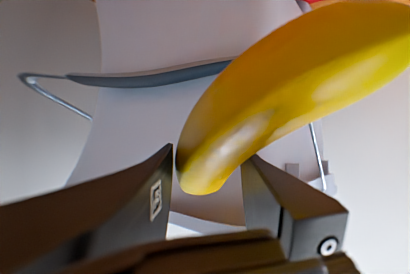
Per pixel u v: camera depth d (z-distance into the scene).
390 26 0.062
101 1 0.303
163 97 0.260
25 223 0.053
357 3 0.066
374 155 0.534
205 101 0.081
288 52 0.064
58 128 0.374
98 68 0.404
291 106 0.070
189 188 0.117
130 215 0.061
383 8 0.064
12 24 0.373
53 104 0.373
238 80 0.071
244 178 0.116
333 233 0.071
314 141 0.254
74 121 0.381
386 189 0.520
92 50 0.404
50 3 0.394
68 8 0.402
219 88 0.076
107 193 0.061
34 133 0.364
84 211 0.055
